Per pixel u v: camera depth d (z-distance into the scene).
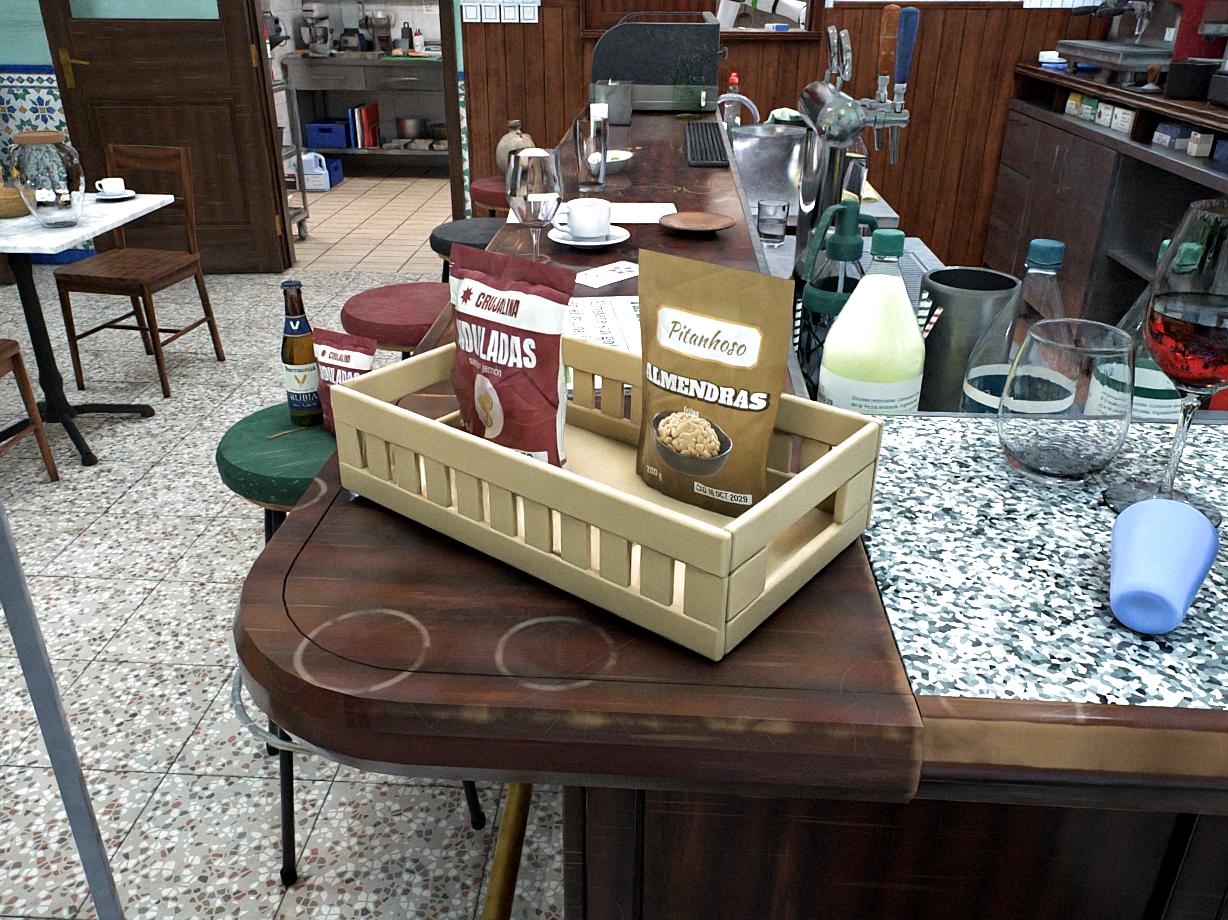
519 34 4.654
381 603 0.624
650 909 0.919
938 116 4.692
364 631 0.597
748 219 1.612
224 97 4.768
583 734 0.535
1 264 4.875
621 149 2.255
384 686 0.551
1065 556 0.679
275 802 1.870
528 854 1.762
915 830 0.856
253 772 1.940
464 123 4.845
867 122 1.716
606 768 0.542
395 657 0.575
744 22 7.422
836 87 1.750
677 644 0.587
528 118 4.815
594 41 4.646
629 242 1.471
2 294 4.788
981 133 4.713
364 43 7.508
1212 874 0.842
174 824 1.822
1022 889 0.877
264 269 5.141
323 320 4.465
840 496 0.649
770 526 0.565
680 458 0.704
